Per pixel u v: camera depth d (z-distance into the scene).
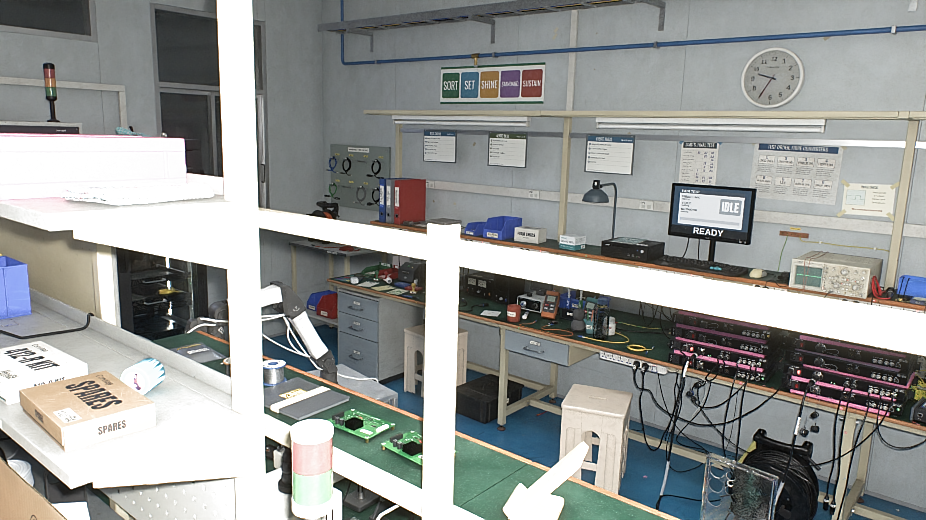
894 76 3.153
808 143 3.320
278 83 5.411
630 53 3.958
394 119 4.820
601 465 3.321
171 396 1.171
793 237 3.516
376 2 5.219
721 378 3.055
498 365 4.891
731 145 3.657
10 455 1.850
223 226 1.032
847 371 2.742
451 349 0.888
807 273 3.099
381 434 1.205
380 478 1.037
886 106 3.187
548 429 4.081
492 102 4.630
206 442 1.061
